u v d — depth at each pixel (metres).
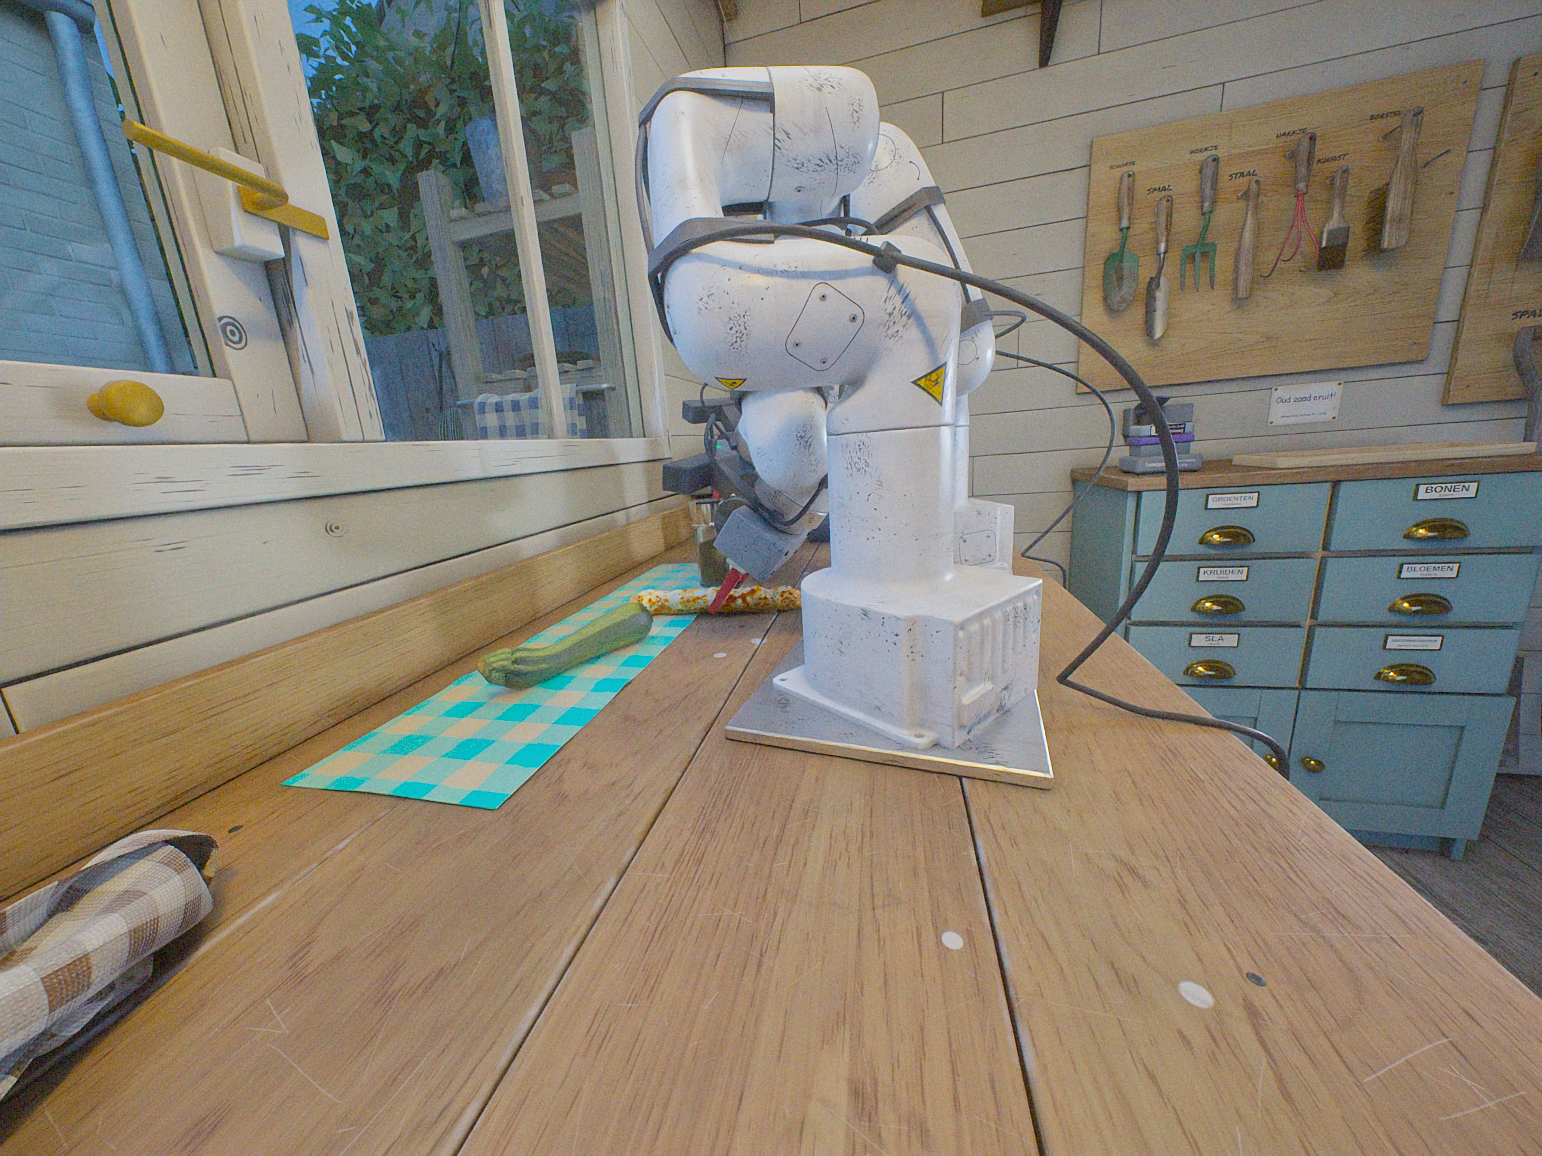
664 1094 0.158
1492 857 1.257
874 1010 0.176
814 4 1.482
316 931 0.225
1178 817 0.248
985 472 1.658
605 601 0.705
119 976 0.194
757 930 0.209
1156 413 0.241
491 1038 0.177
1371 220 1.262
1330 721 1.236
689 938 0.208
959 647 0.288
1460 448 1.099
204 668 0.353
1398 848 1.303
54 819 0.274
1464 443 1.196
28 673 0.281
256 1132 0.157
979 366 0.546
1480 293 1.276
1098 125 1.392
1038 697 0.367
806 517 0.516
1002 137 1.448
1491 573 1.100
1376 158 1.265
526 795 0.306
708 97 0.368
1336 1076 0.149
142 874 0.213
